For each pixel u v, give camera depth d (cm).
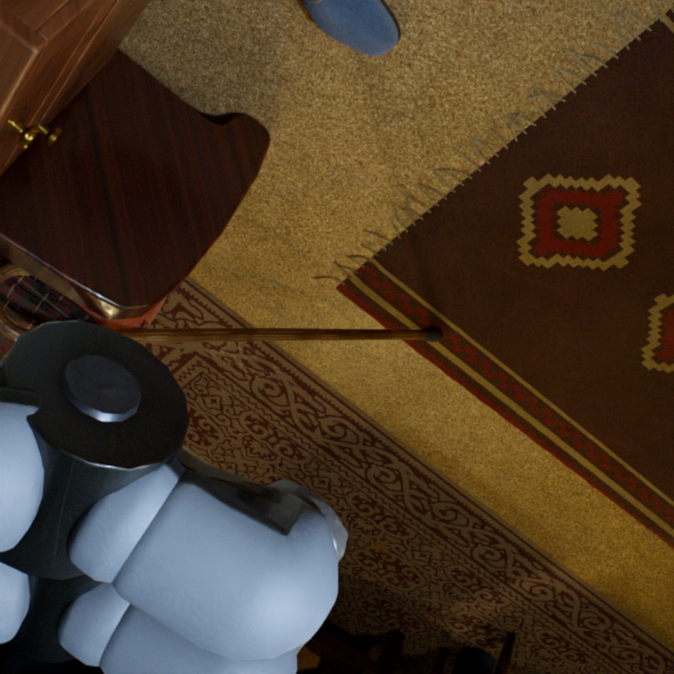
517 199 161.8
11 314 145.1
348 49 153.3
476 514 226.6
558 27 138.4
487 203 164.5
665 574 219.8
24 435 5.6
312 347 206.1
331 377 210.8
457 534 234.9
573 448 199.7
